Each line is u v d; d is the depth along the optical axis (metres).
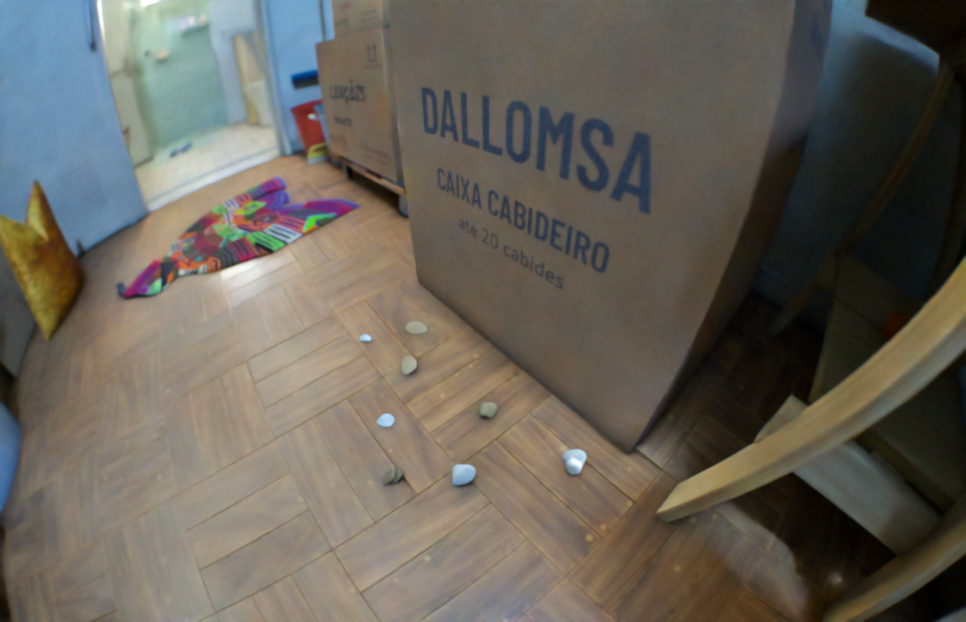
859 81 0.377
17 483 0.279
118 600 0.238
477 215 0.528
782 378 0.584
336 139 1.102
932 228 0.359
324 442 0.512
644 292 0.362
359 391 0.588
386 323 0.712
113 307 0.754
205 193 1.374
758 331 0.685
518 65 0.343
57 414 0.452
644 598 0.339
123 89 1.781
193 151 2.220
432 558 0.392
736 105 0.207
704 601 0.320
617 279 0.383
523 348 0.593
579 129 0.331
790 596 0.289
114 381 0.555
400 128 0.581
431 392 0.590
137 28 1.876
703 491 0.345
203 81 2.823
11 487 0.261
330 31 1.451
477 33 0.357
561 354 0.521
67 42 0.518
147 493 0.393
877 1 0.190
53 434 0.411
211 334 0.681
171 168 1.918
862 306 0.348
